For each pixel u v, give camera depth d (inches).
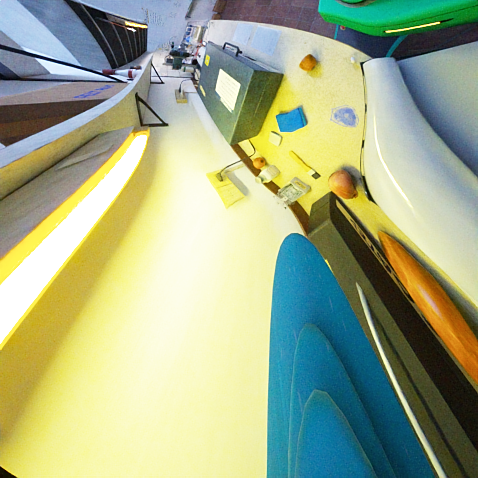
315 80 14.37
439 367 7.04
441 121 5.80
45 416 7.12
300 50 15.80
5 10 23.30
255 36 22.00
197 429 7.29
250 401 7.75
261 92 15.58
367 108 7.83
